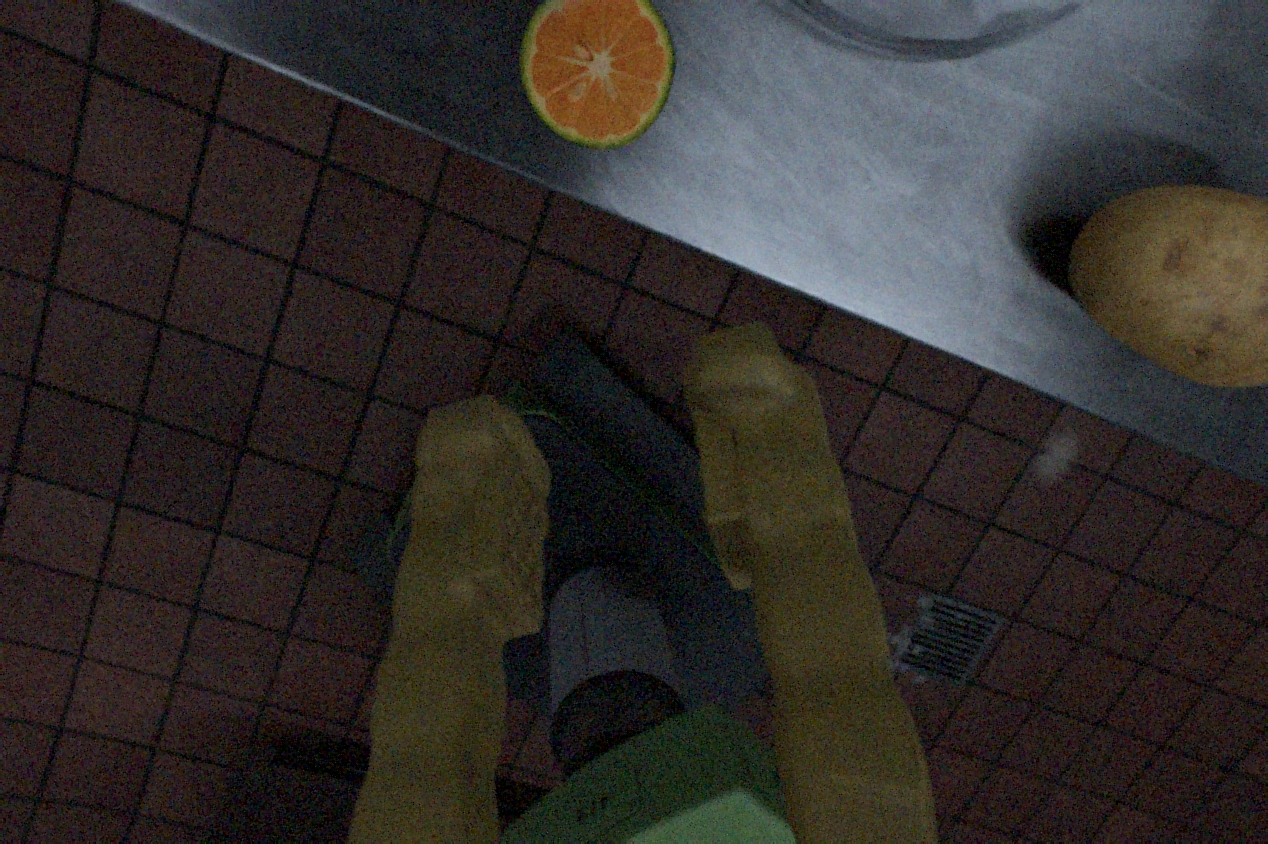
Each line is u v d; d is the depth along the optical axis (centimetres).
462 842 9.7
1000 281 35.7
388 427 129.8
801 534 11.1
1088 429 141.3
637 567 114.2
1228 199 30.4
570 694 90.7
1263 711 166.9
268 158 114.4
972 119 33.2
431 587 12.5
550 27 28.2
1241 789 173.6
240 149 113.7
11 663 138.5
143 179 114.0
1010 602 152.7
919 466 140.9
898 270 35.2
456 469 13.8
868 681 9.3
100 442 126.5
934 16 30.6
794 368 13.3
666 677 93.6
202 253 118.1
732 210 33.6
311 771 143.6
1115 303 31.5
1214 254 29.5
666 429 117.6
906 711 9.1
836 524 11.0
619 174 32.7
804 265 34.7
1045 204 34.7
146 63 109.0
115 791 149.5
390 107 31.1
